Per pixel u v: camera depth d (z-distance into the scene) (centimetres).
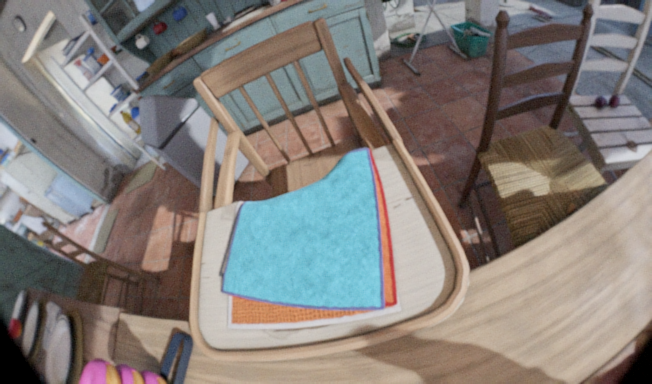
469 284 19.6
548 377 9.4
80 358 20.0
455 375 13.8
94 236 176.9
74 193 195.2
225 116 52.3
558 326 12.2
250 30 120.6
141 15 103.9
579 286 13.5
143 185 202.6
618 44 37.9
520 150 55.8
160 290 108.9
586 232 16.4
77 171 171.6
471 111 127.5
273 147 165.6
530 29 34.4
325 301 21.7
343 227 27.2
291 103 167.2
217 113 51.0
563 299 13.7
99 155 209.5
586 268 14.1
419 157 119.3
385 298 20.5
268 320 22.2
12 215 172.0
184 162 114.9
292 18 120.4
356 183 31.0
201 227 34.6
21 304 32.8
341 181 31.9
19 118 103.0
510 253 19.8
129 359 21.0
